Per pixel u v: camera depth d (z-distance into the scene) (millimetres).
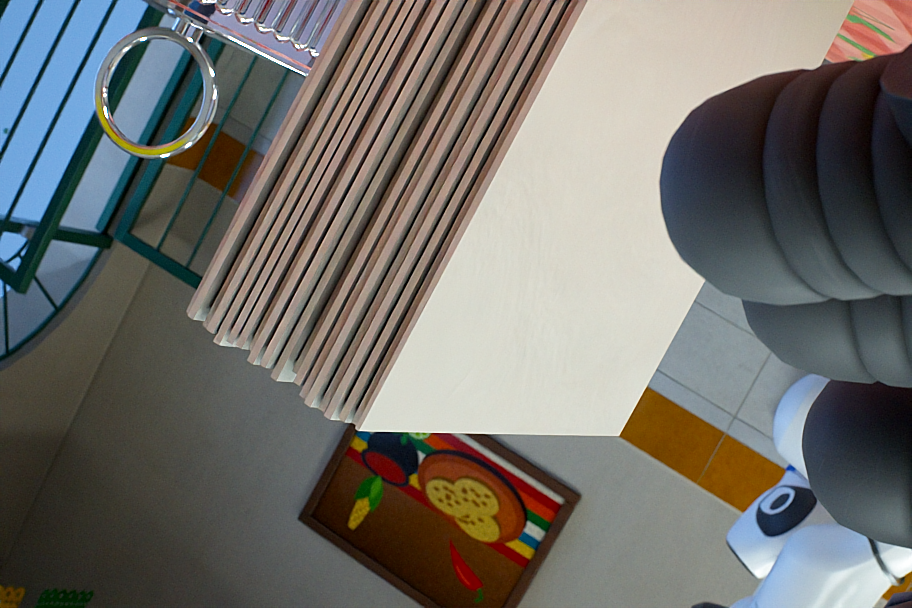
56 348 5222
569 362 321
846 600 1799
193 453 5313
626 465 4807
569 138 271
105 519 5417
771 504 2349
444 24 260
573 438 4869
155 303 5398
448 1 261
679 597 4726
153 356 5388
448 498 4983
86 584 5430
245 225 272
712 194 133
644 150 299
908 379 160
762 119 132
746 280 135
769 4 315
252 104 5308
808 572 1805
